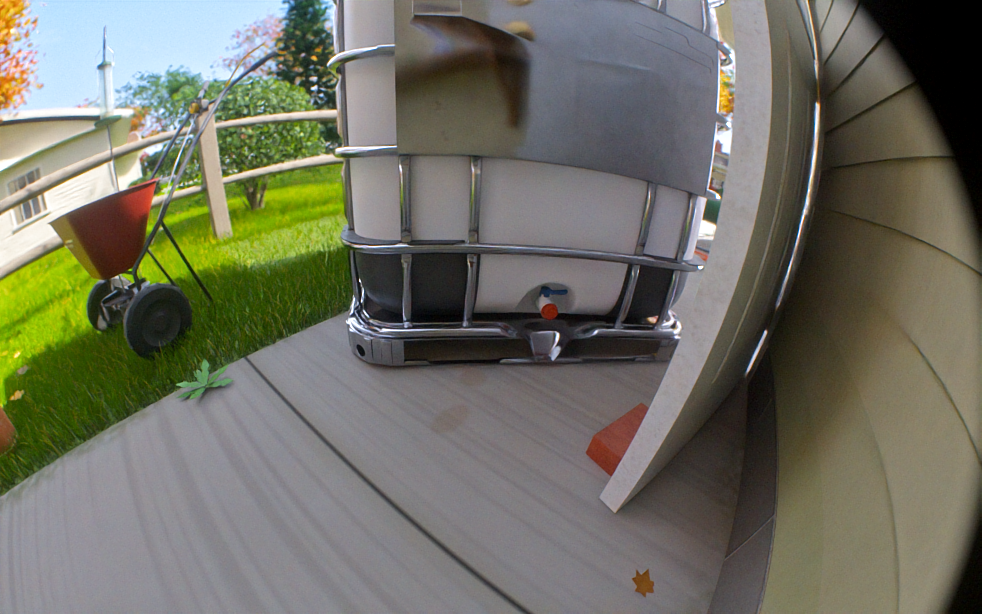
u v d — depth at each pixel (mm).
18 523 441
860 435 178
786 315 605
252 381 887
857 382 209
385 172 647
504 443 710
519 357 921
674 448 556
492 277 791
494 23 418
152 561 469
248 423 761
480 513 581
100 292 1016
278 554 514
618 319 846
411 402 816
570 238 727
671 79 437
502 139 569
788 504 303
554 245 739
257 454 689
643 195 648
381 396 835
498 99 519
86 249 701
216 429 743
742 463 600
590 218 695
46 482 557
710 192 595
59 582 376
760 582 270
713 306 311
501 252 722
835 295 320
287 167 2228
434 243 711
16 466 572
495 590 467
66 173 1149
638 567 464
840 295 299
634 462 485
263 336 1011
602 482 615
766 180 207
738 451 630
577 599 439
